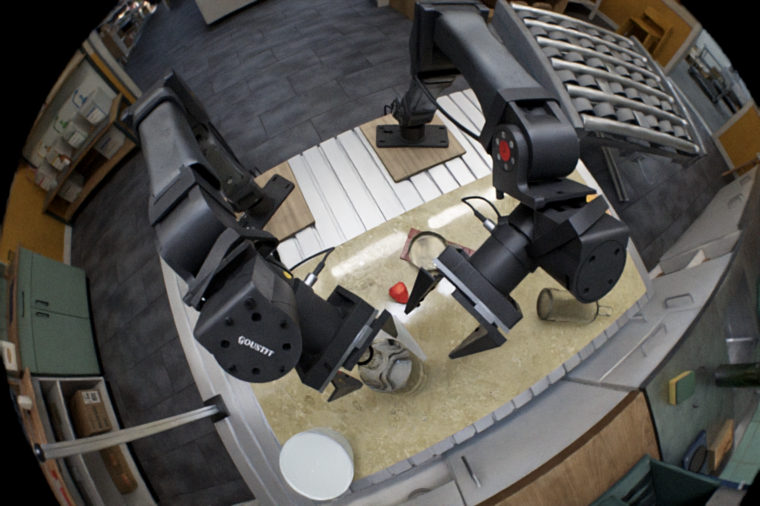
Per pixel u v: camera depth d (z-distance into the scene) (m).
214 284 0.193
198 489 1.210
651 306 0.877
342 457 0.500
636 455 0.460
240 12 2.031
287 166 0.680
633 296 0.629
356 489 0.556
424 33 0.264
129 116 0.194
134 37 2.164
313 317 0.253
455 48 0.240
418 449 0.573
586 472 0.460
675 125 0.839
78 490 0.645
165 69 1.879
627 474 0.441
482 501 0.489
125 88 1.245
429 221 0.662
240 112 1.659
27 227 0.849
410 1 1.654
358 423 0.583
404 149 0.686
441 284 0.636
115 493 1.007
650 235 1.488
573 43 0.857
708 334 0.506
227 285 0.182
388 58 1.735
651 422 0.487
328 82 1.689
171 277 0.644
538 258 0.230
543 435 0.625
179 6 2.422
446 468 0.889
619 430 0.474
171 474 1.217
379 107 1.633
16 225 0.660
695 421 0.463
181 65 1.861
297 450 0.501
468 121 0.721
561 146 0.191
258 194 0.539
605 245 0.175
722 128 1.489
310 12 1.927
